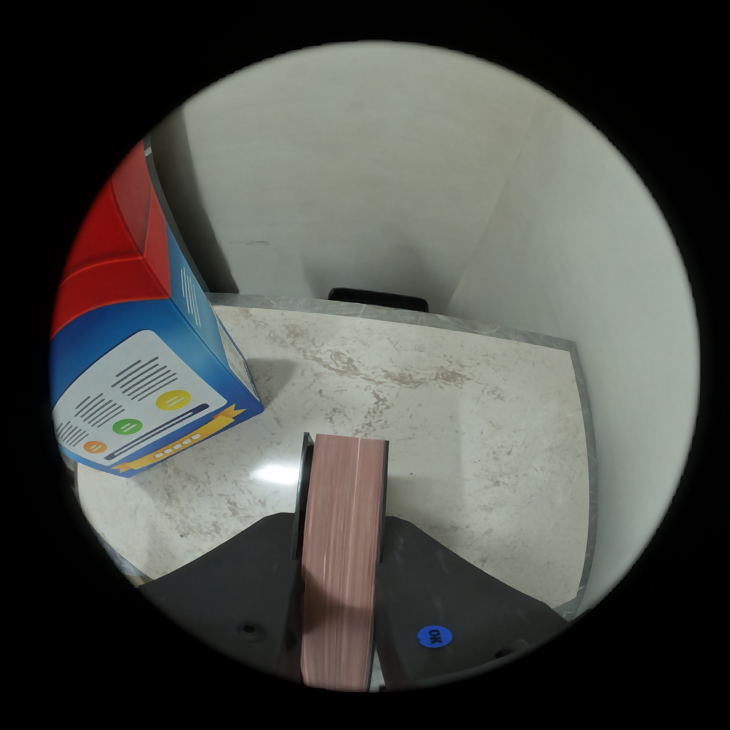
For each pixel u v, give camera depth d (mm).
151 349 92
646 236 150
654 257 145
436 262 753
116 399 96
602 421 231
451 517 188
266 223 653
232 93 284
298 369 232
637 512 139
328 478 67
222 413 175
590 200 235
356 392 228
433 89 311
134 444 134
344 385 230
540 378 253
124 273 59
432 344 257
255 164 483
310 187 554
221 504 174
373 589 55
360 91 330
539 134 307
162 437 151
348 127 412
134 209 53
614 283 219
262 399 217
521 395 242
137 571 121
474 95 304
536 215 379
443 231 649
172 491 171
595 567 161
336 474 67
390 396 230
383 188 551
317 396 223
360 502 65
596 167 197
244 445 198
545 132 286
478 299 652
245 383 178
